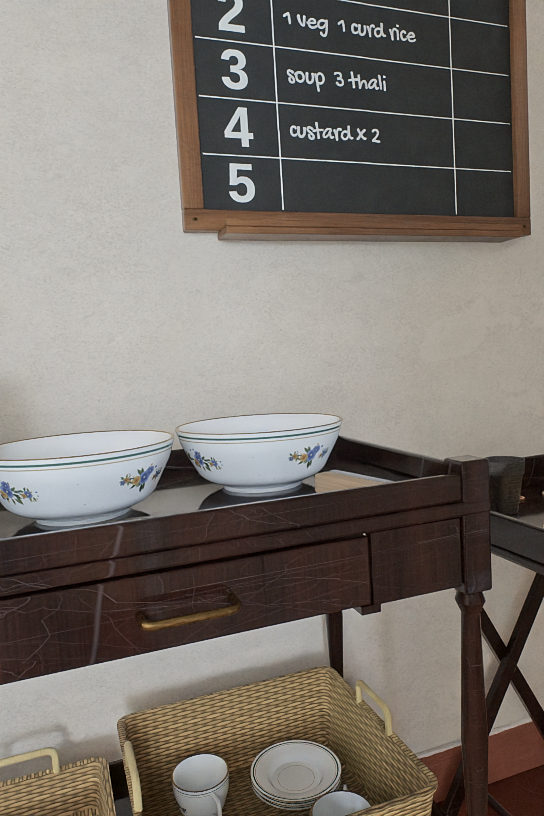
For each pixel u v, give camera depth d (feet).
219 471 2.529
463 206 3.963
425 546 2.238
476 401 4.142
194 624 1.946
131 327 3.328
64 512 2.147
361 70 3.658
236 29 3.384
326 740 3.467
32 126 3.100
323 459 2.633
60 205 3.167
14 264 3.109
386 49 3.707
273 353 3.619
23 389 3.159
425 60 3.803
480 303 4.105
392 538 2.188
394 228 3.625
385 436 3.915
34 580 1.766
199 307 3.450
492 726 4.001
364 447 3.154
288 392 3.667
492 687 4.022
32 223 3.127
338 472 2.522
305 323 3.678
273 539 2.015
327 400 3.759
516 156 4.045
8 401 3.138
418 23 3.771
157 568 1.890
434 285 3.973
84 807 3.044
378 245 3.815
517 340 4.230
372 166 3.721
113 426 3.326
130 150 3.271
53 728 3.313
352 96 3.648
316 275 3.684
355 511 2.115
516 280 4.196
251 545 1.990
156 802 3.080
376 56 3.687
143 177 3.302
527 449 4.317
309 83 3.547
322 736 3.478
